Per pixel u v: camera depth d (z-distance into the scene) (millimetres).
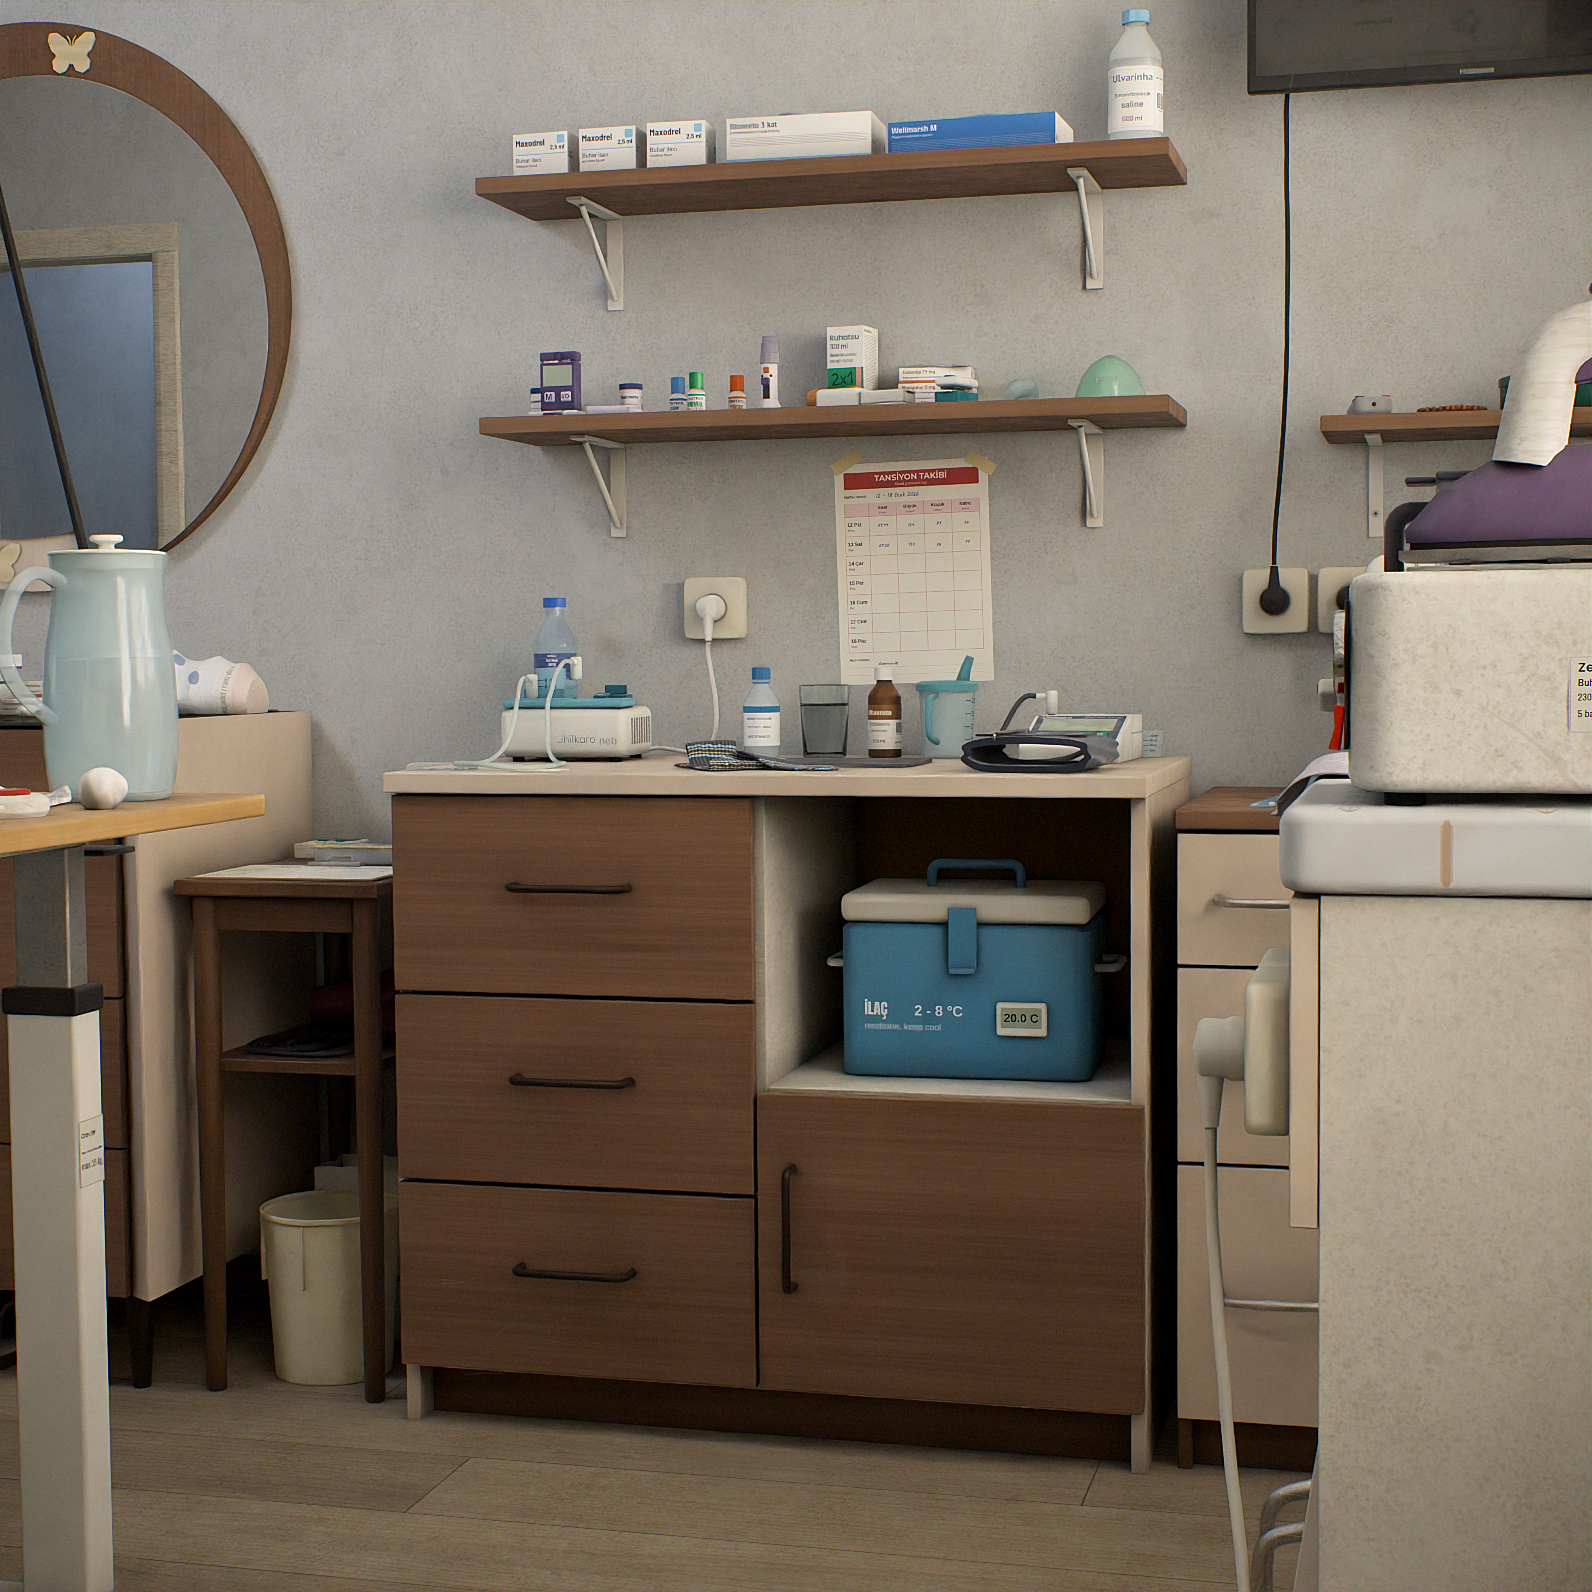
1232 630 3245
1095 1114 2814
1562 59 2990
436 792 2983
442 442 3507
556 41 3429
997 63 3278
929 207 3312
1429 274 3156
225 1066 3170
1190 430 3243
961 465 3322
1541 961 1297
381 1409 3113
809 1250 2909
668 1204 2950
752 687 3414
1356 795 1431
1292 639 3226
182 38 3570
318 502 3560
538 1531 2679
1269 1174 2801
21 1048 2229
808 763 3033
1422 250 3156
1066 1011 2936
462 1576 2551
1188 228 3228
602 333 3438
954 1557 2592
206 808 2114
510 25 3445
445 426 3504
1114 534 3276
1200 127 3217
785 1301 2920
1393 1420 1330
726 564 3413
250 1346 3400
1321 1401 1339
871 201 3322
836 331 3292
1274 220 3200
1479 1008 1306
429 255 3495
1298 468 3211
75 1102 2220
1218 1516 2708
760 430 3244
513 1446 2964
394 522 3533
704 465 3412
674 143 3235
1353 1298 1332
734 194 3261
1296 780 1612
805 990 3105
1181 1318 2836
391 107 3496
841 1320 2904
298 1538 2665
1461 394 3155
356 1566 2582
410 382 3514
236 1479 2856
